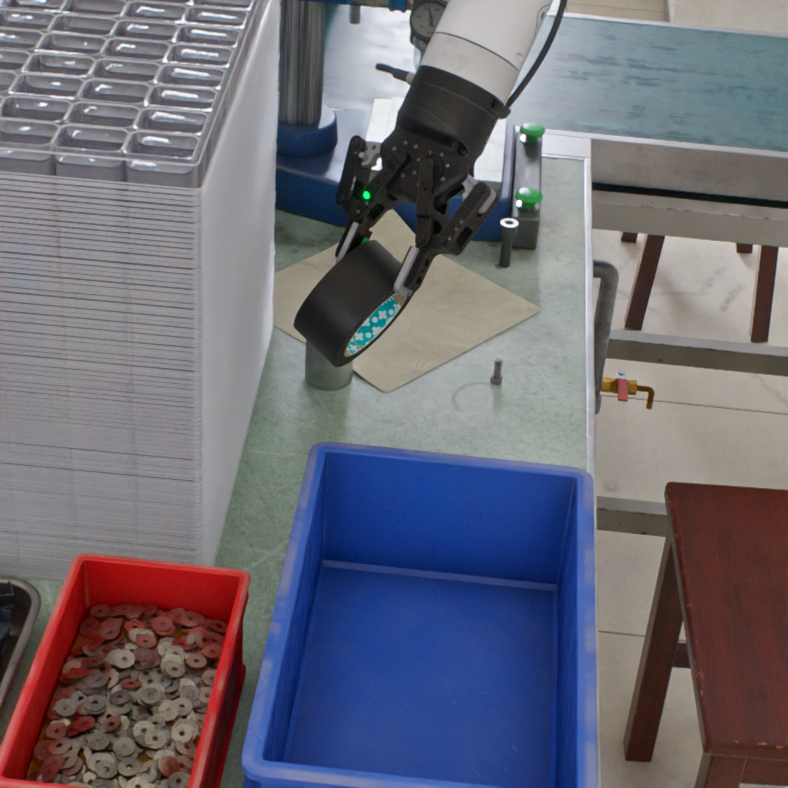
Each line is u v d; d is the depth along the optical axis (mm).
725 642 1715
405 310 1648
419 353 1587
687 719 2234
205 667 1143
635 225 2014
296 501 1393
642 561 2497
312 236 1760
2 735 1161
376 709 1191
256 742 1006
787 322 3085
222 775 1143
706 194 2061
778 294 3166
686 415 2818
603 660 2317
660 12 4303
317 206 1775
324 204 1770
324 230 1772
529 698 1209
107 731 1081
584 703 1050
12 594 1207
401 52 2169
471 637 1258
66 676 1124
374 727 1176
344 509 1283
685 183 2016
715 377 2919
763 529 1871
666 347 2635
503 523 1276
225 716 1142
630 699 2258
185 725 1091
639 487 2646
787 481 2683
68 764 1060
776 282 3203
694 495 1915
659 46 2238
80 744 1074
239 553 1334
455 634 1260
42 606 1270
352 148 1303
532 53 2192
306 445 1458
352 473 1261
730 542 1849
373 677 1217
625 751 2163
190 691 1119
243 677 1209
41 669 1080
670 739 2202
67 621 1141
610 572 2472
